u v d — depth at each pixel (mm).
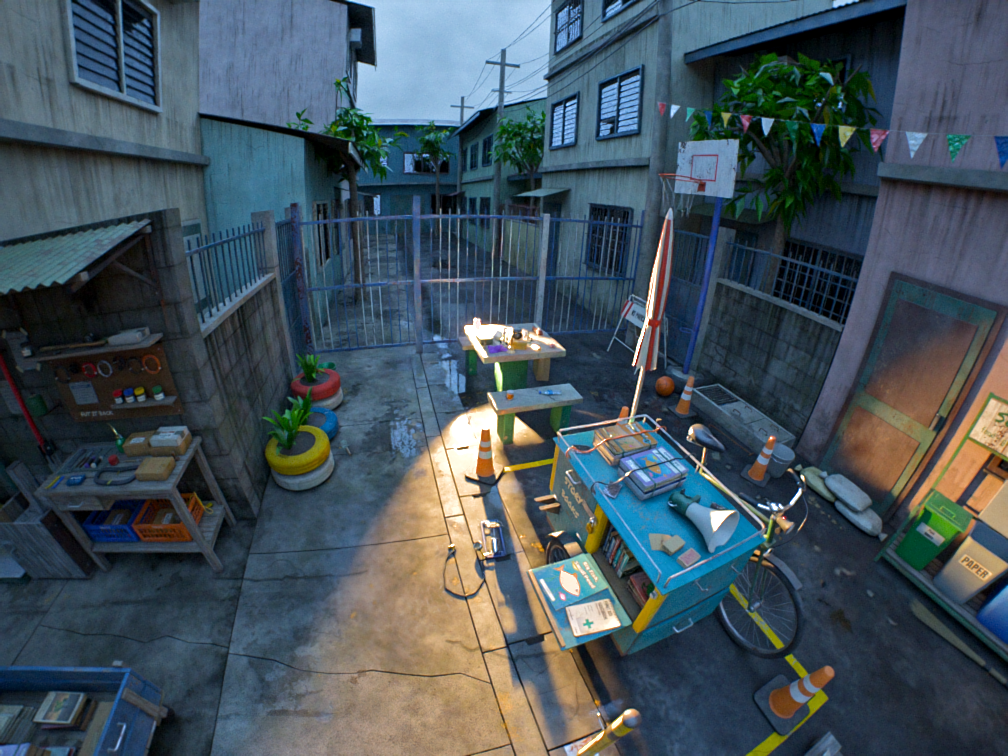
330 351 4804
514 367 3906
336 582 1965
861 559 1953
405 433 3486
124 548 1555
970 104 1299
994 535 1300
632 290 5899
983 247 1447
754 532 1338
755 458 3224
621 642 1419
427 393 4202
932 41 1372
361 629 1705
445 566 2174
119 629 1275
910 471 2031
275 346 3339
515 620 1853
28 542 1208
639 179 5409
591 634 1278
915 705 998
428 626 1781
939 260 1762
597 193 6651
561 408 3446
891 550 1839
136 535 1621
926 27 1370
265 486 2612
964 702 920
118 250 1146
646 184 5271
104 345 1401
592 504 1644
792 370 3313
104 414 1612
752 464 3141
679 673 1490
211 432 1943
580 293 7793
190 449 1788
